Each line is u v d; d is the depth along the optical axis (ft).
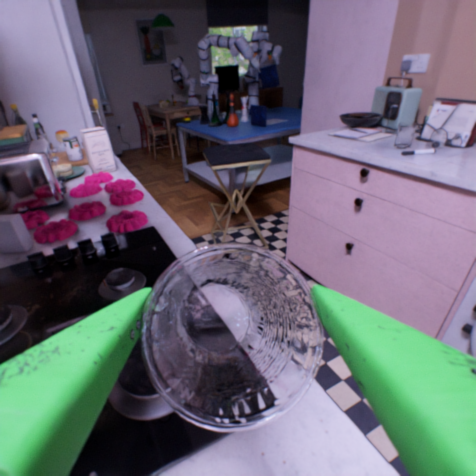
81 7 14.772
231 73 18.949
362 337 0.295
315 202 5.460
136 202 3.296
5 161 2.912
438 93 4.645
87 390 0.253
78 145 4.893
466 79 4.264
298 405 1.225
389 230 4.227
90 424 0.256
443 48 4.759
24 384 0.235
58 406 0.217
